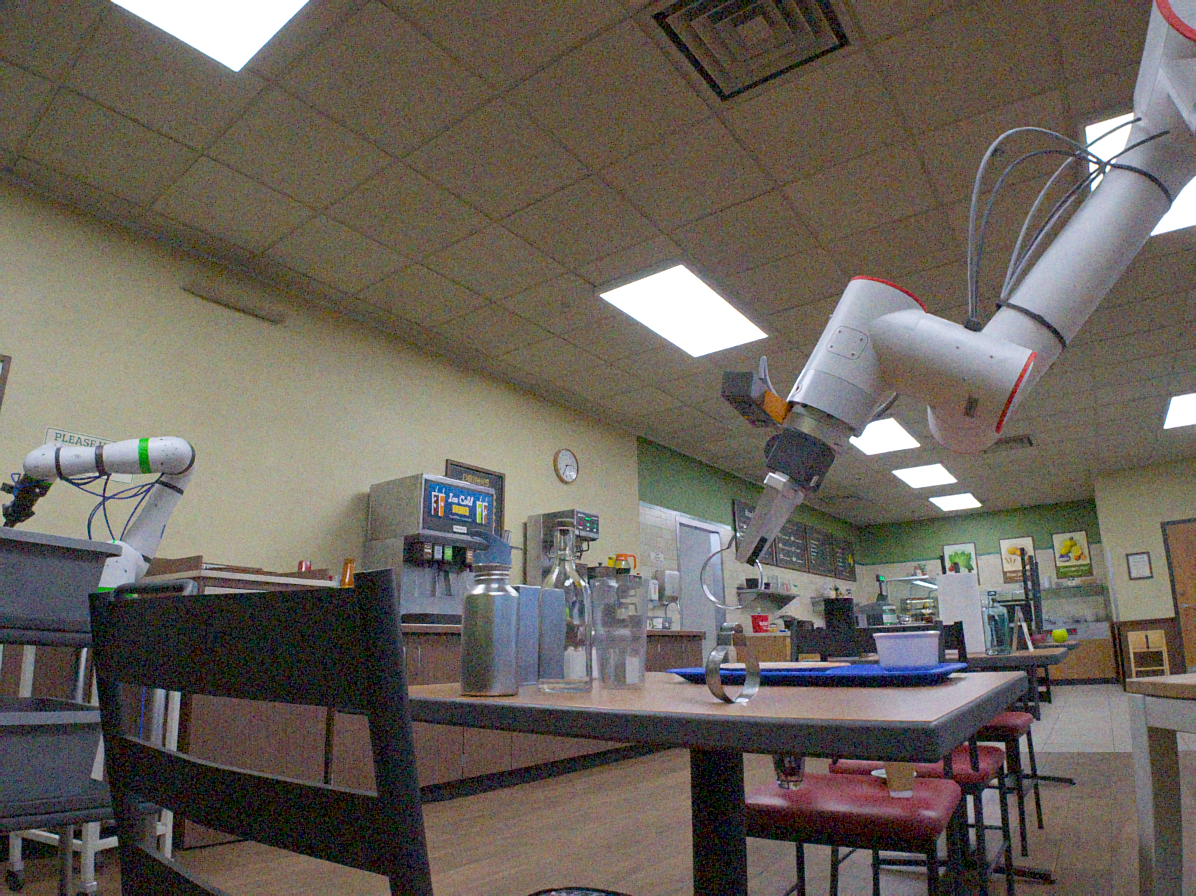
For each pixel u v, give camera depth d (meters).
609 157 3.001
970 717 0.611
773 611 8.906
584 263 3.866
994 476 8.945
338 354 4.280
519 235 3.595
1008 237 3.546
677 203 3.325
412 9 2.233
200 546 3.424
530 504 5.483
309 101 2.639
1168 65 0.544
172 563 2.937
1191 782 3.020
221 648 0.424
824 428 0.648
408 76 2.529
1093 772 3.567
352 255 3.744
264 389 3.846
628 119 2.774
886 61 2.439
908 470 8.385
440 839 2.811
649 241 3.645
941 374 0.604
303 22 2.258
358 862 0.363
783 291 4.171
